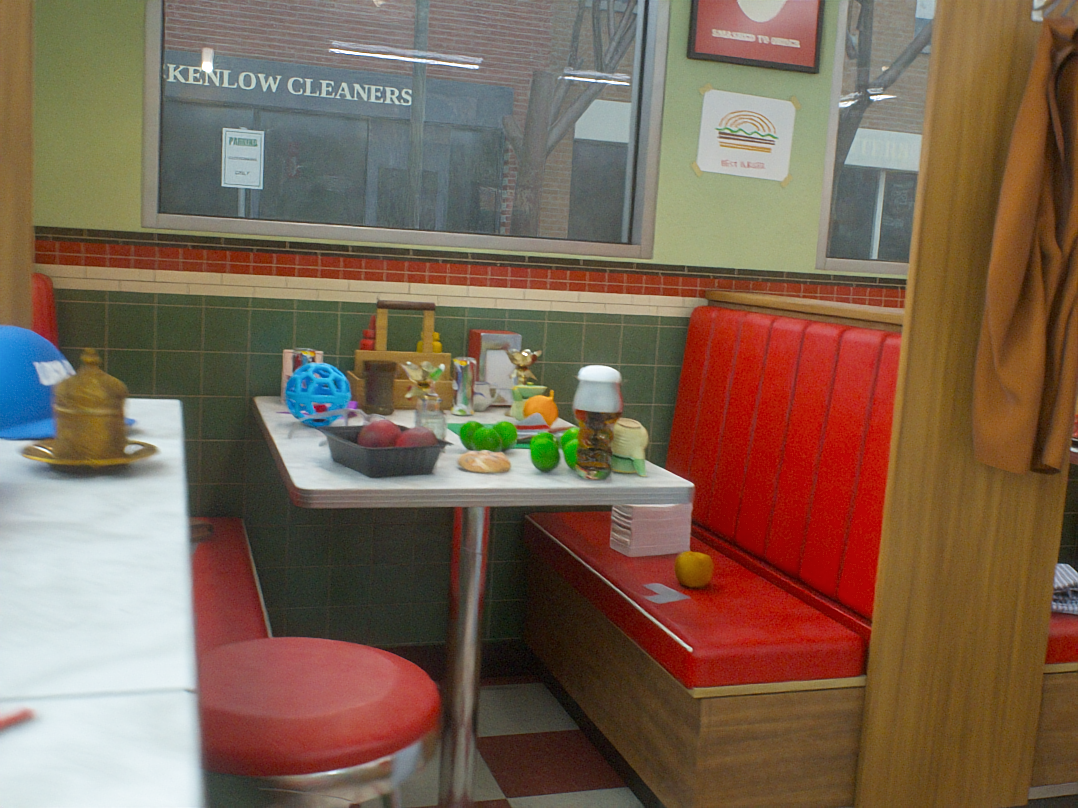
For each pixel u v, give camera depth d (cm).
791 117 312.1
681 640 209.8
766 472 260.7
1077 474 360.3
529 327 297.2
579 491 192.6
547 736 272.3
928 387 208.6
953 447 212.2
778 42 306.5
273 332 277.1
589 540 275.3
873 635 214.2
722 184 308.7
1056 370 201.4
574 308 300.3
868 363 228.3
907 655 215.6
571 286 299.2
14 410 121.5
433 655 301.5
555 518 296.0
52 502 94.2
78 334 263.5
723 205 309.6
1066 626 231.8
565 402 303.2
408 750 120.5
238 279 272.8
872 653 214.4
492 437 210.6
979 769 224.9
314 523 286.8
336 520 288.4
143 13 258.5
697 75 302.0
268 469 281.3
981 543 217.3
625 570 250.9
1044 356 196.7
